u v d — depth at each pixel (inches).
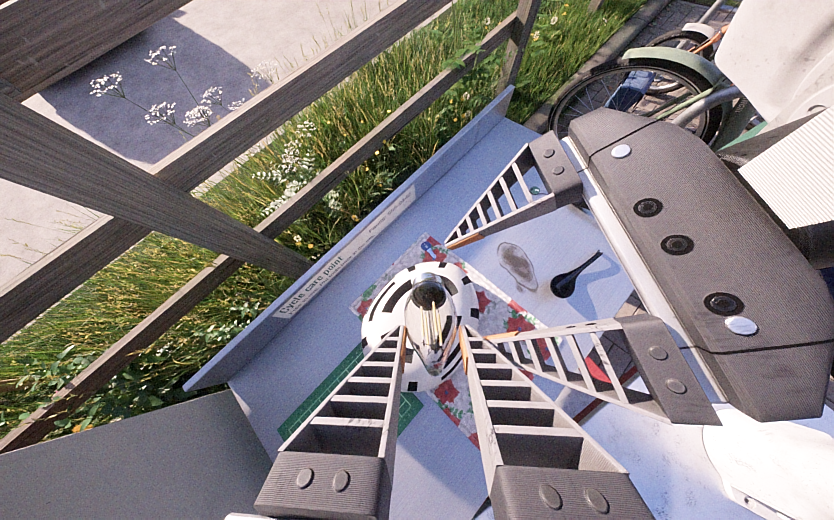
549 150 4.35
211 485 14.82
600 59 67.80
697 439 16.56
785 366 2.45
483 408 3.10
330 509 2.25
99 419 45.73
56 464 10.96
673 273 3.04
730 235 2.80
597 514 2.09
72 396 31.06
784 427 14.54
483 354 4.12
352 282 20.24
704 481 15.76
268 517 2.44
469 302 14.82
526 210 4.59
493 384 3.46
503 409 3.14
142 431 14.32
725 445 15.49
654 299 3.43
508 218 4.81
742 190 2.81
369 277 20.21
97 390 33.36
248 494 15.99
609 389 3.73
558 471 2.39
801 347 2.41
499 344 4.81
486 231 5.31
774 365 2.50
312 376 17.82
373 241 21.31
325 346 18.52
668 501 15.62
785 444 13.53
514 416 3.19
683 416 2.94
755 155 2.68
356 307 19.21
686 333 3.20
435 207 21.98
